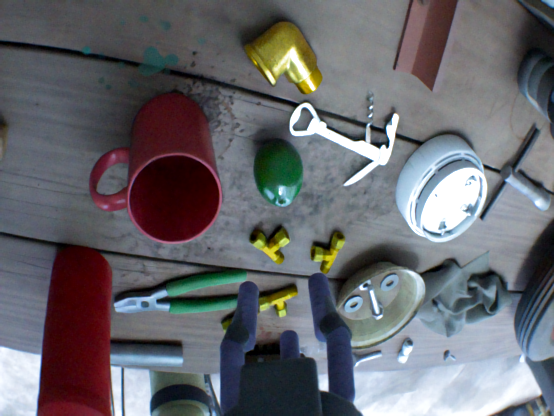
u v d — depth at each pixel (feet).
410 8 1.330
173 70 1.275
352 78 1.443
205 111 1.373
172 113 1.203
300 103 1.451
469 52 1.496
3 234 1.397
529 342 2.344
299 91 1.421
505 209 2.064
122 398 2.116
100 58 1.190
